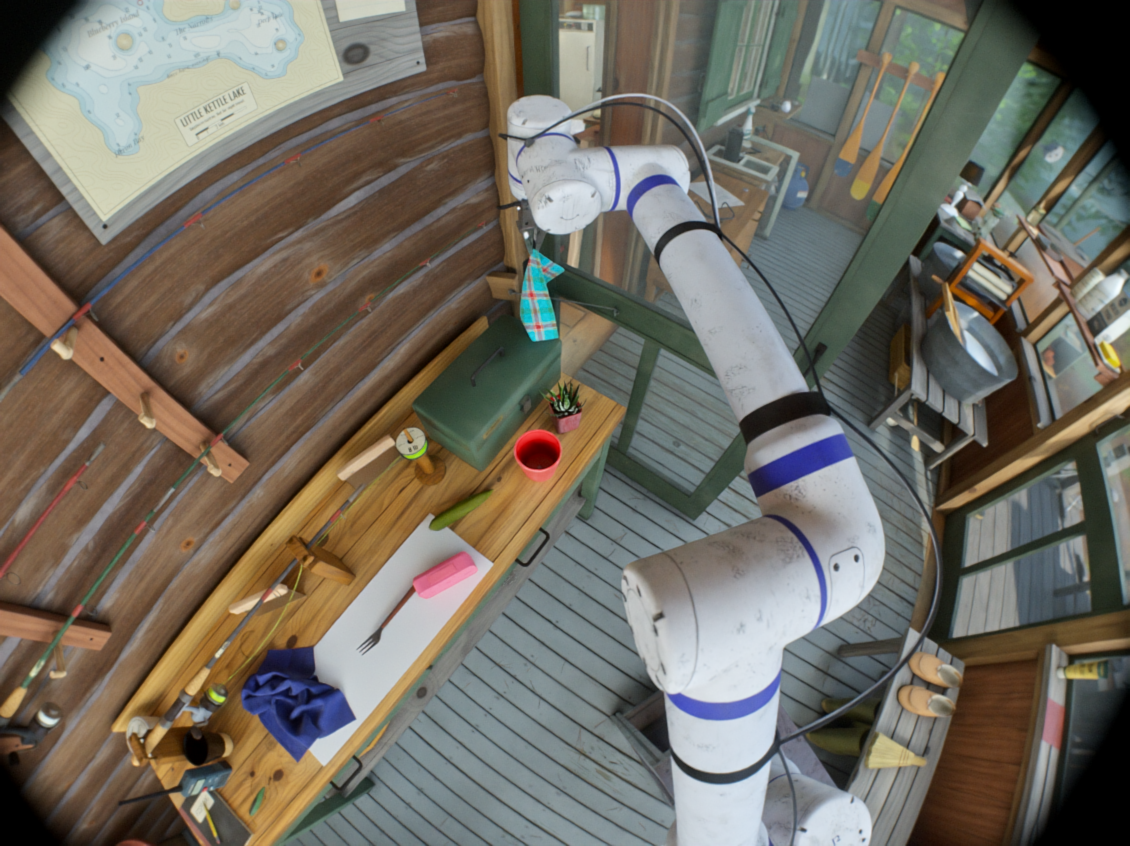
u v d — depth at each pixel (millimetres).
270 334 647
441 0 476
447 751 1242
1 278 208
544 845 1044
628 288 2117
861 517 288
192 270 452
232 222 468
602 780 1178
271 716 660
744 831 309
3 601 300
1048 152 1341
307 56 383
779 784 509
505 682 1386
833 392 2053
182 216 399
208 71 295
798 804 423
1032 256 1507
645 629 299
